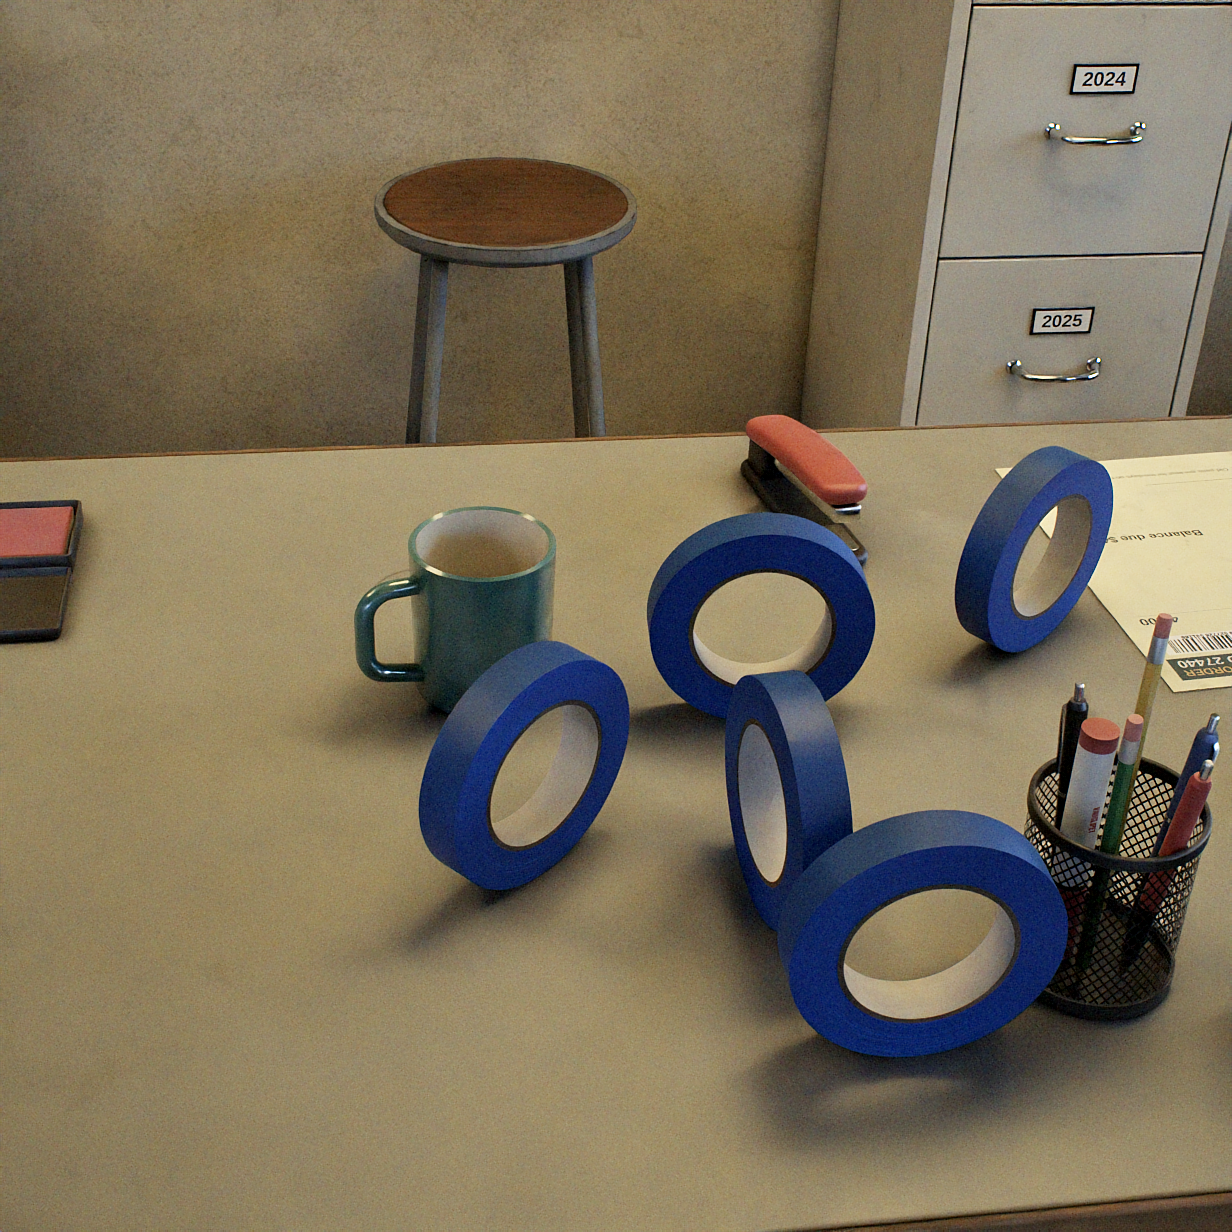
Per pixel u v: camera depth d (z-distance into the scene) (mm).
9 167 2638
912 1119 815
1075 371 2471
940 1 2230
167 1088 816
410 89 2657
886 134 2475
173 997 863
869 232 2576
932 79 2274
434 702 1056
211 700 1063
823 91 2742
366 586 1171
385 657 1105
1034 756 1042
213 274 2764
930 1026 837
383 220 2425
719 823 983
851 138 2644
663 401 2979
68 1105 806
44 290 2741
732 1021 861
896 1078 835
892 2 2421
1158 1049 855
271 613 1142
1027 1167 794
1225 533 1261
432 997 868
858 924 797
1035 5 2204
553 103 2696
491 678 878
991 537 1063
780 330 2940
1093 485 1105
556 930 910
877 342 2562
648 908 925
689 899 932
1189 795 810
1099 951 848
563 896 931
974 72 2232
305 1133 797
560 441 1348
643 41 2666
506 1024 855
